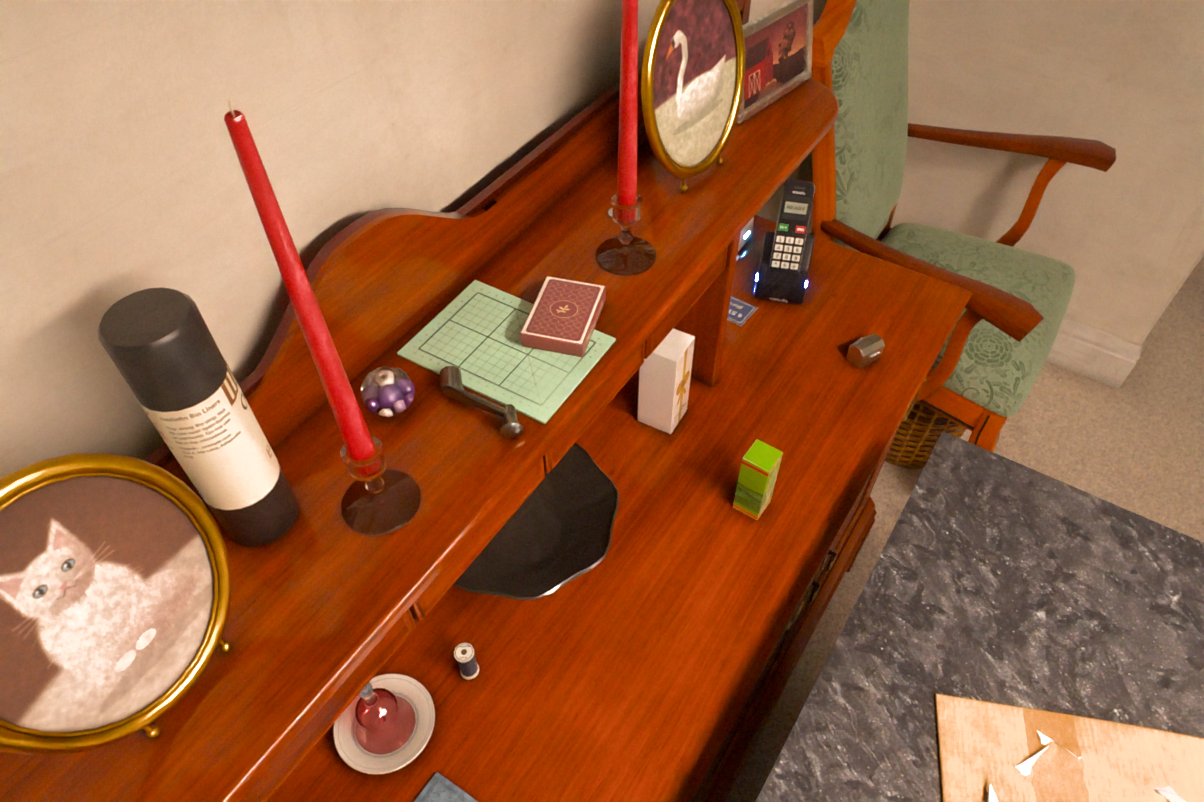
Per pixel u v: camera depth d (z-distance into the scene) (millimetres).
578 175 1017
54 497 490
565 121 1051
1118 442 2130
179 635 591
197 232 666
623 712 926
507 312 872
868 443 1167
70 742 529
